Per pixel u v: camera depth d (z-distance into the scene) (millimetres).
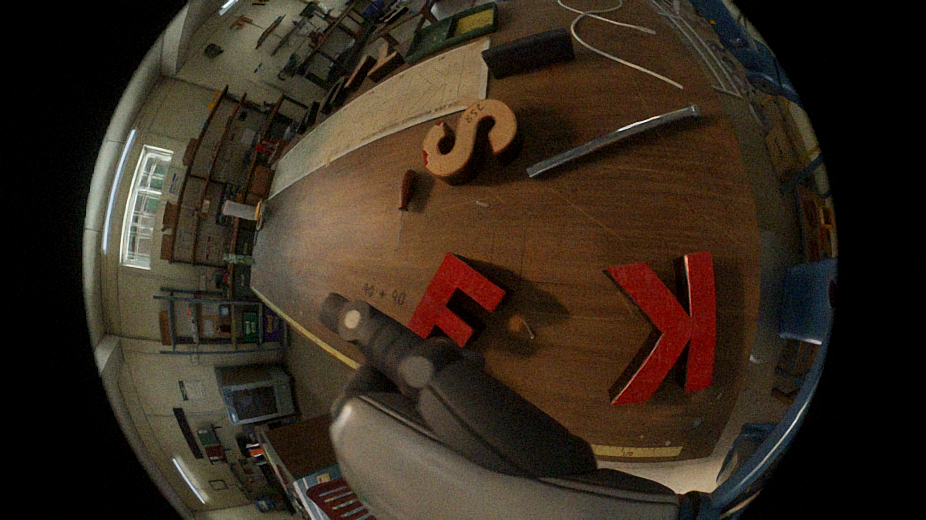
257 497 1289
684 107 171
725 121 130
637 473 601
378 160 454
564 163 257
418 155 395
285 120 2239
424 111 398
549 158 261
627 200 226
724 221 152
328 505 628
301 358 2164
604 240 238
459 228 336
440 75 394
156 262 931
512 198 300
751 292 121
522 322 278
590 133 251
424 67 427
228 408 1337
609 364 218
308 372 2065
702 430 124
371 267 422
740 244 136
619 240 229
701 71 134
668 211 198
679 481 421
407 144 414
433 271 350
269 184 972
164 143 727
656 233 205
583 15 236
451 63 384
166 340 857
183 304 1292
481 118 290
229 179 1685
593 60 243
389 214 413
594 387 222
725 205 150
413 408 74
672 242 194
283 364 2522
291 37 1720
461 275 280
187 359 1193
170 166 928
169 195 1015
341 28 2368
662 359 159
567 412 232
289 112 2232
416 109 411
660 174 203
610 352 220
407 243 382
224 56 946
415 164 395
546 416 66
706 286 142
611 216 235
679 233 189
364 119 511
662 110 193
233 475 1147
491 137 279
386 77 513
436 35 436
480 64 346
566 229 262
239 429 1640
